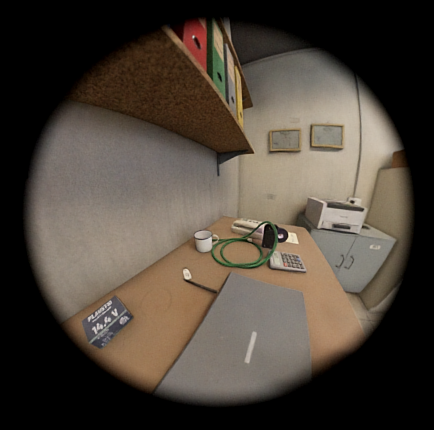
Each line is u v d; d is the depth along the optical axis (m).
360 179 0.599
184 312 0.195
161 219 0.388
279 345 0.106
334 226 0.542
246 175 1.209
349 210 0.483
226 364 0.089
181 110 0.227
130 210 0.275
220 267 0.352
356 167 0.595
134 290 0.231
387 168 0.413
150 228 0.346
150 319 0.165
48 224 0.095
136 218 0.295
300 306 0.166
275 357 0.089
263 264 0.352
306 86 0.570
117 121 0.184
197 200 0.587
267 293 0.218
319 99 0.566
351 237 0.498
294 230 0.597
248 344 0.117
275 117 0.844
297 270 0.286
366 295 0.420
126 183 0.253
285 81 0.640
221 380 0.068
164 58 0.080
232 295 0.223
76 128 0.111
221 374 0.076
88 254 0.170
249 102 0.536
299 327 0.126
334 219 0.552
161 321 0.166
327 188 0.804
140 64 0.078
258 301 0.200
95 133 0.150
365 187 0.586
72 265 0.133
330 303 0.162
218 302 0.206
